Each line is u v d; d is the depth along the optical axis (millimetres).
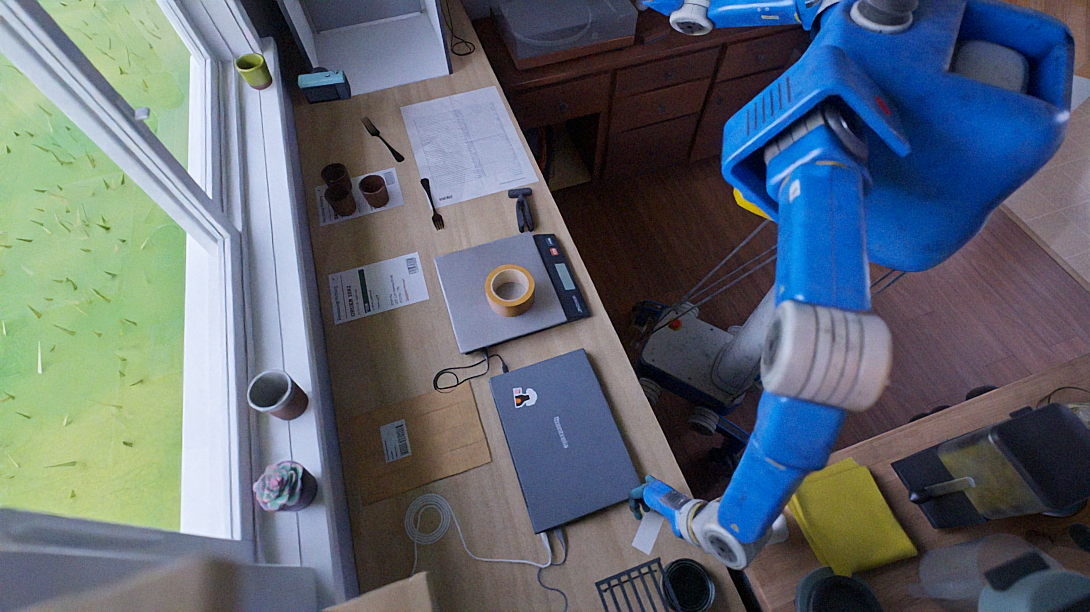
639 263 2243
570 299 1105
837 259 504
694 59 1814
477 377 1042
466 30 1660
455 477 942
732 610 830
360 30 1660
